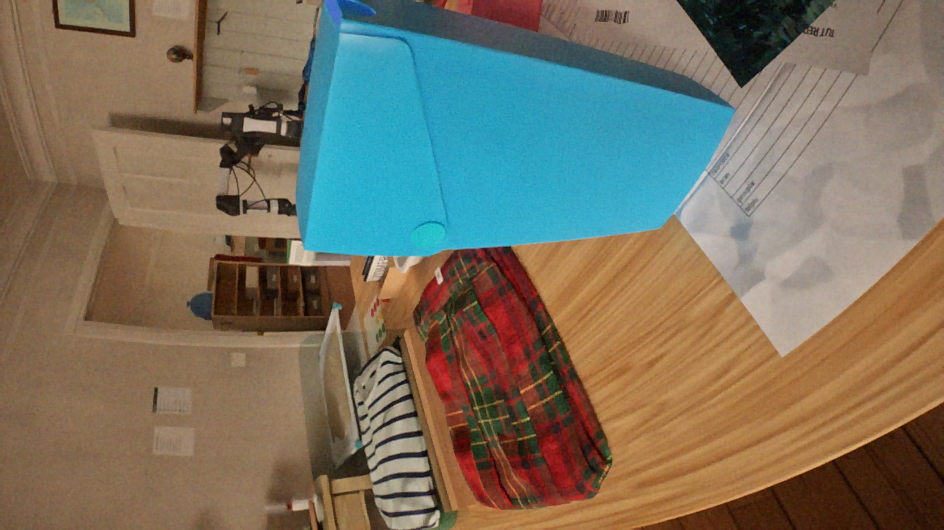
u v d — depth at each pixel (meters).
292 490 1.471
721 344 0.170
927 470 0.287
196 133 2.459
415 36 0.112
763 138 0.170
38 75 1.879
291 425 1.753
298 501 1.252
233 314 4.334
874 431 0.089
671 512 0.159
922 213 0.095
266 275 5.069
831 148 0.136
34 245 1.891
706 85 0.206
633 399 0.212
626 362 0.225
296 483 1.506
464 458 0.335
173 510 1.188
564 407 0.251
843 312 0.117
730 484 0.137
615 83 0.145
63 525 0.922
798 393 0.124
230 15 2.079
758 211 0.167
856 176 0.123
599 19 0.293
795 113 0.155
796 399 0.124
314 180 0.126
